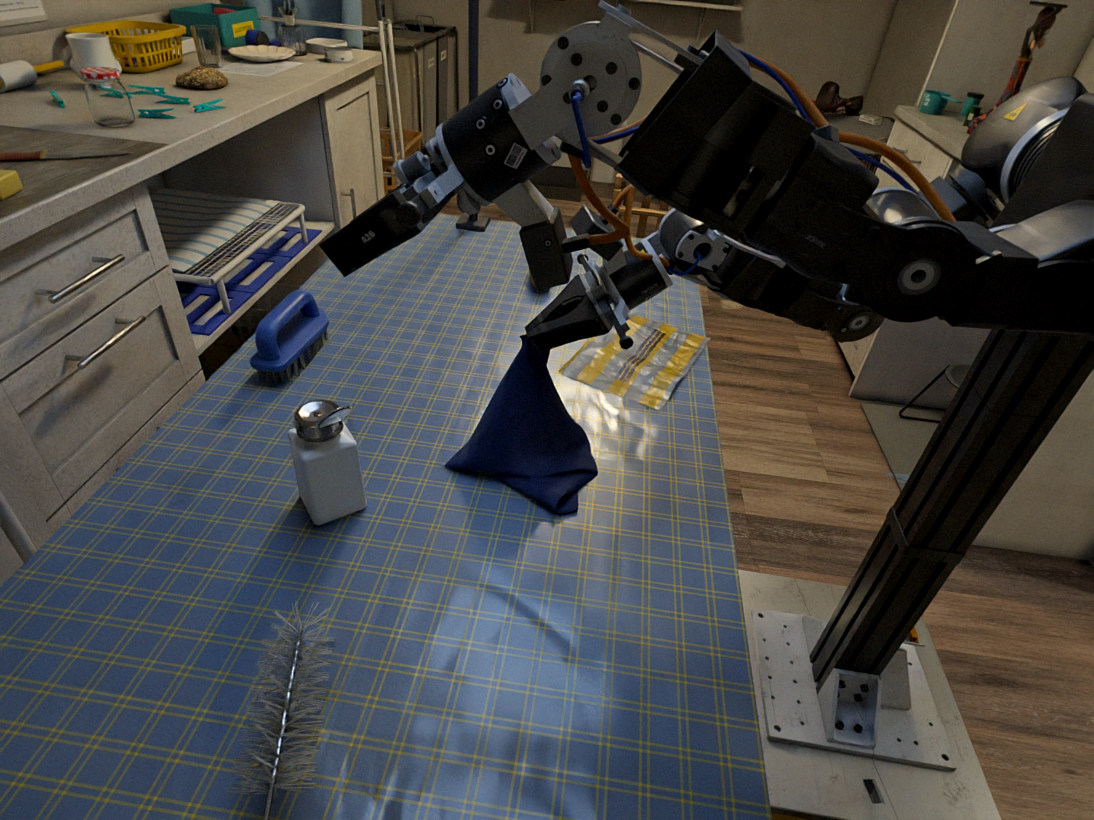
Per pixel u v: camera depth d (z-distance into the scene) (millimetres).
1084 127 485
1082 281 361
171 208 1828
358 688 525
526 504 705
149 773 463
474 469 724
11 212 927
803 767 818
